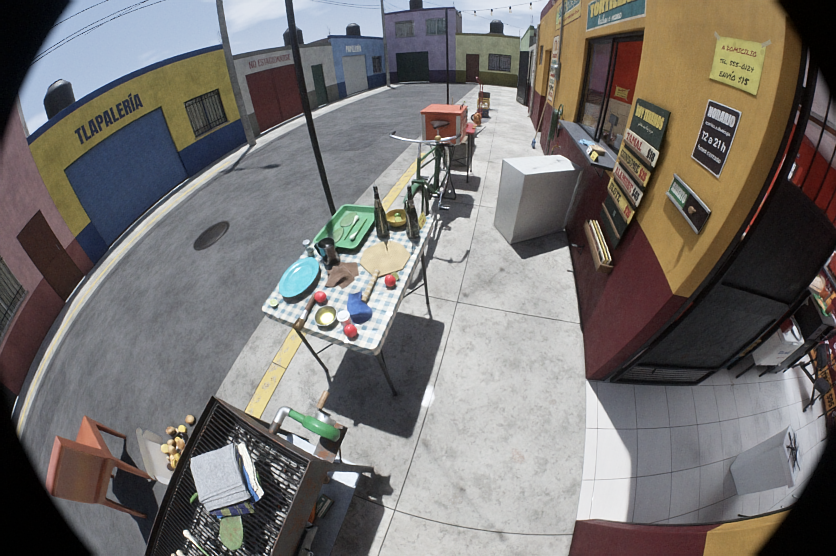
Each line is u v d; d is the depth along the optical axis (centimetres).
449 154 301.6
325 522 77.0
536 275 215.3
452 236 257.5
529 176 194.9
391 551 79.1
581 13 167.1
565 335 170.9
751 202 38.4
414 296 205.3
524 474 107.5
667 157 83.5
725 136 42.3
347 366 163.1
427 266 228.7
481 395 145.9
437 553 78.1
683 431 97.1
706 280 65.5
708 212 56.6
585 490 92.5
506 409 137.8
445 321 187.3
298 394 146.9
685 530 21.8
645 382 129.1
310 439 125.7
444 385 152.4
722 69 32.3
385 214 129.1
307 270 117.3
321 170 147.2
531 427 127.5
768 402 69.6
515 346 168.8
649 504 71.3
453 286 211.1
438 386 152.1
